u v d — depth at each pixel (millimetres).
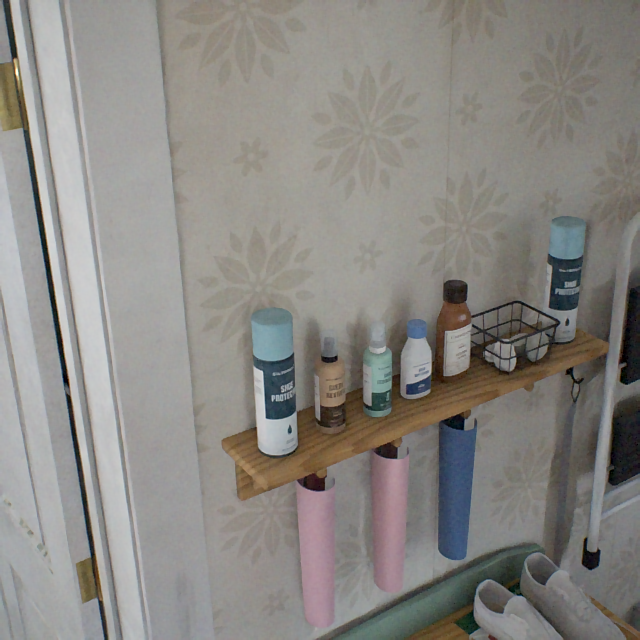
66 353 1487
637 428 2057
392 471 1652
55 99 1258
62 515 1661
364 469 1743
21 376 1623
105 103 1223
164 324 1388
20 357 1595
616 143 1799
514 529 2063
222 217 1392
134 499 1471
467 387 1657
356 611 1874
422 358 1597
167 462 1479
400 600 1936
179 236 1365
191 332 1434
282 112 1384
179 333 1408
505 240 1730
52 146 1318
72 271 1392
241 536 1637
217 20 1280
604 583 2348
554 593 1928
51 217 1370
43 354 1528
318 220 1488
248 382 1527
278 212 1442
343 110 1440
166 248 1346
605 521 2250
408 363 1594
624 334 2027
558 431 2023
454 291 1601
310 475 1637
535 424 1971
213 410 1509
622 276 1852
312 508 1587
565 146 1727
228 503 1595
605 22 1671
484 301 1757
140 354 1384
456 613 1988
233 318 1467
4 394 1758
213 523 1592
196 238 1381
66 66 1195
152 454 1459
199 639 1651
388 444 1707
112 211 1281
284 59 1355
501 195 1684
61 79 1221
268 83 1355
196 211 1366
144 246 1326
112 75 1215
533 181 1715
